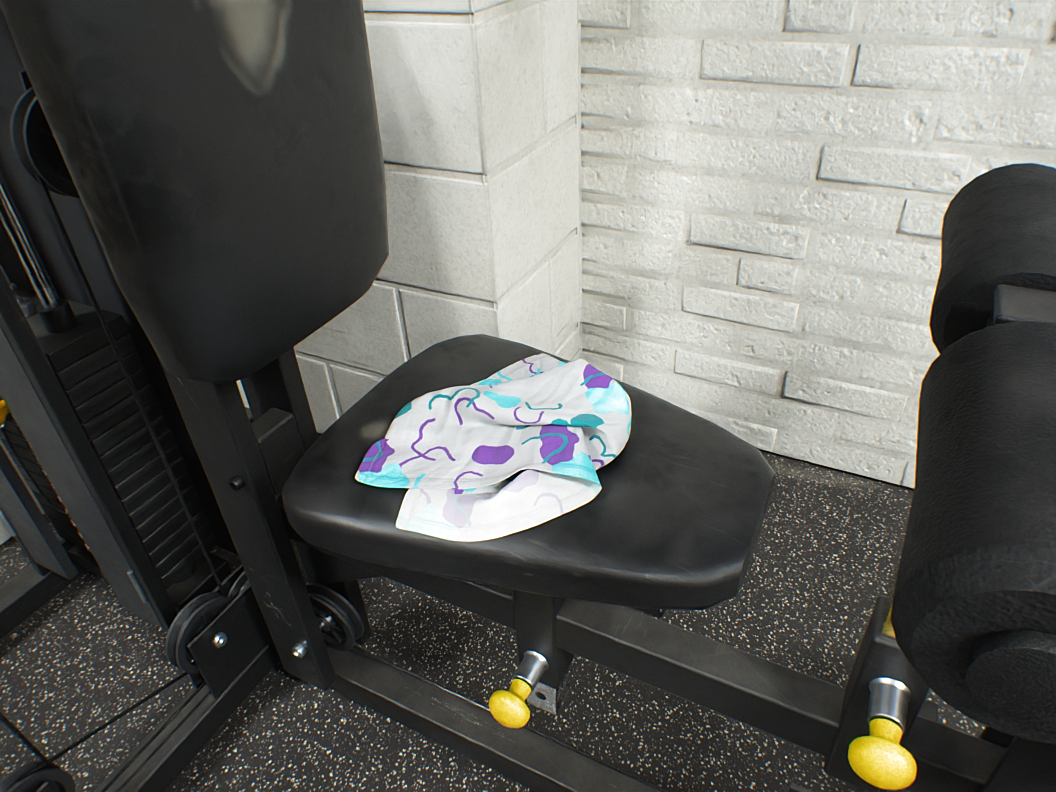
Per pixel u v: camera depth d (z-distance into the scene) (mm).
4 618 1136
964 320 424
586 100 1228
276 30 524
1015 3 907
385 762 972
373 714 1029
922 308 1157
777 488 1359
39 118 628
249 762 982
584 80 1214
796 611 1134
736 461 569
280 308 601
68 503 941
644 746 972
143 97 449
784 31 1041
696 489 543
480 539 517
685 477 554
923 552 263
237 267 548
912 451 1299
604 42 1162
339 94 598
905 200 1086
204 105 487
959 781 560
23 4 403
